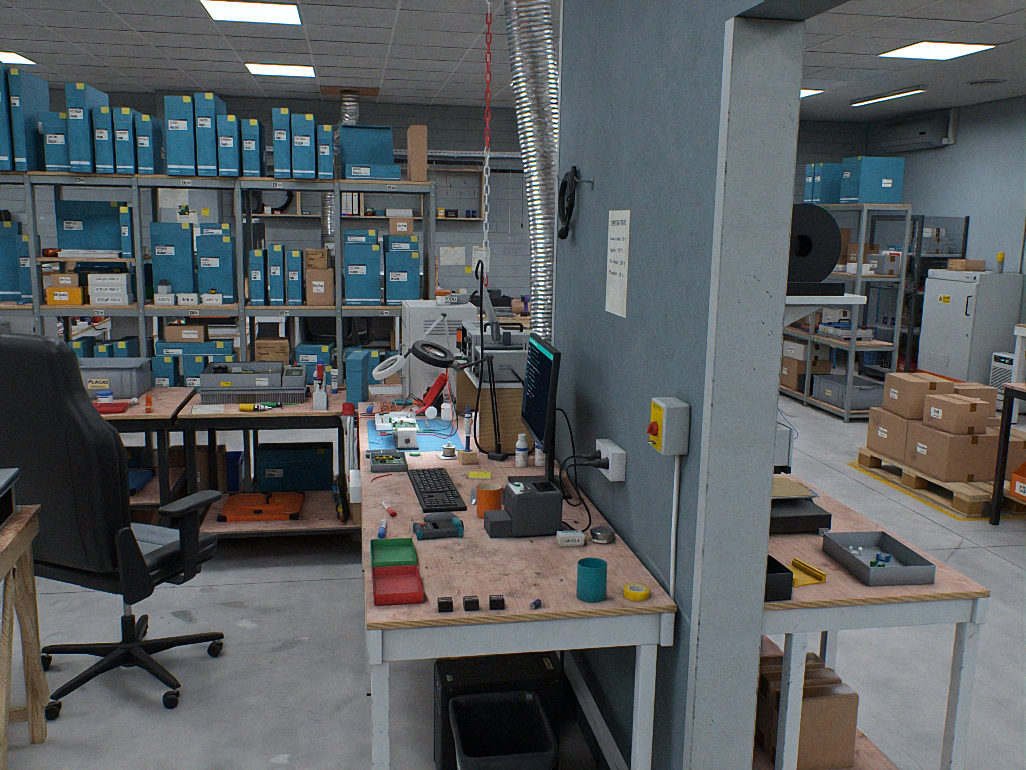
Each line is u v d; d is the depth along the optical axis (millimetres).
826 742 2431
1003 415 5312
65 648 3466
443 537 2568
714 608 2055
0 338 2930
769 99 1868
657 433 2119
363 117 10368
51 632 3808
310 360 5118
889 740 3131
